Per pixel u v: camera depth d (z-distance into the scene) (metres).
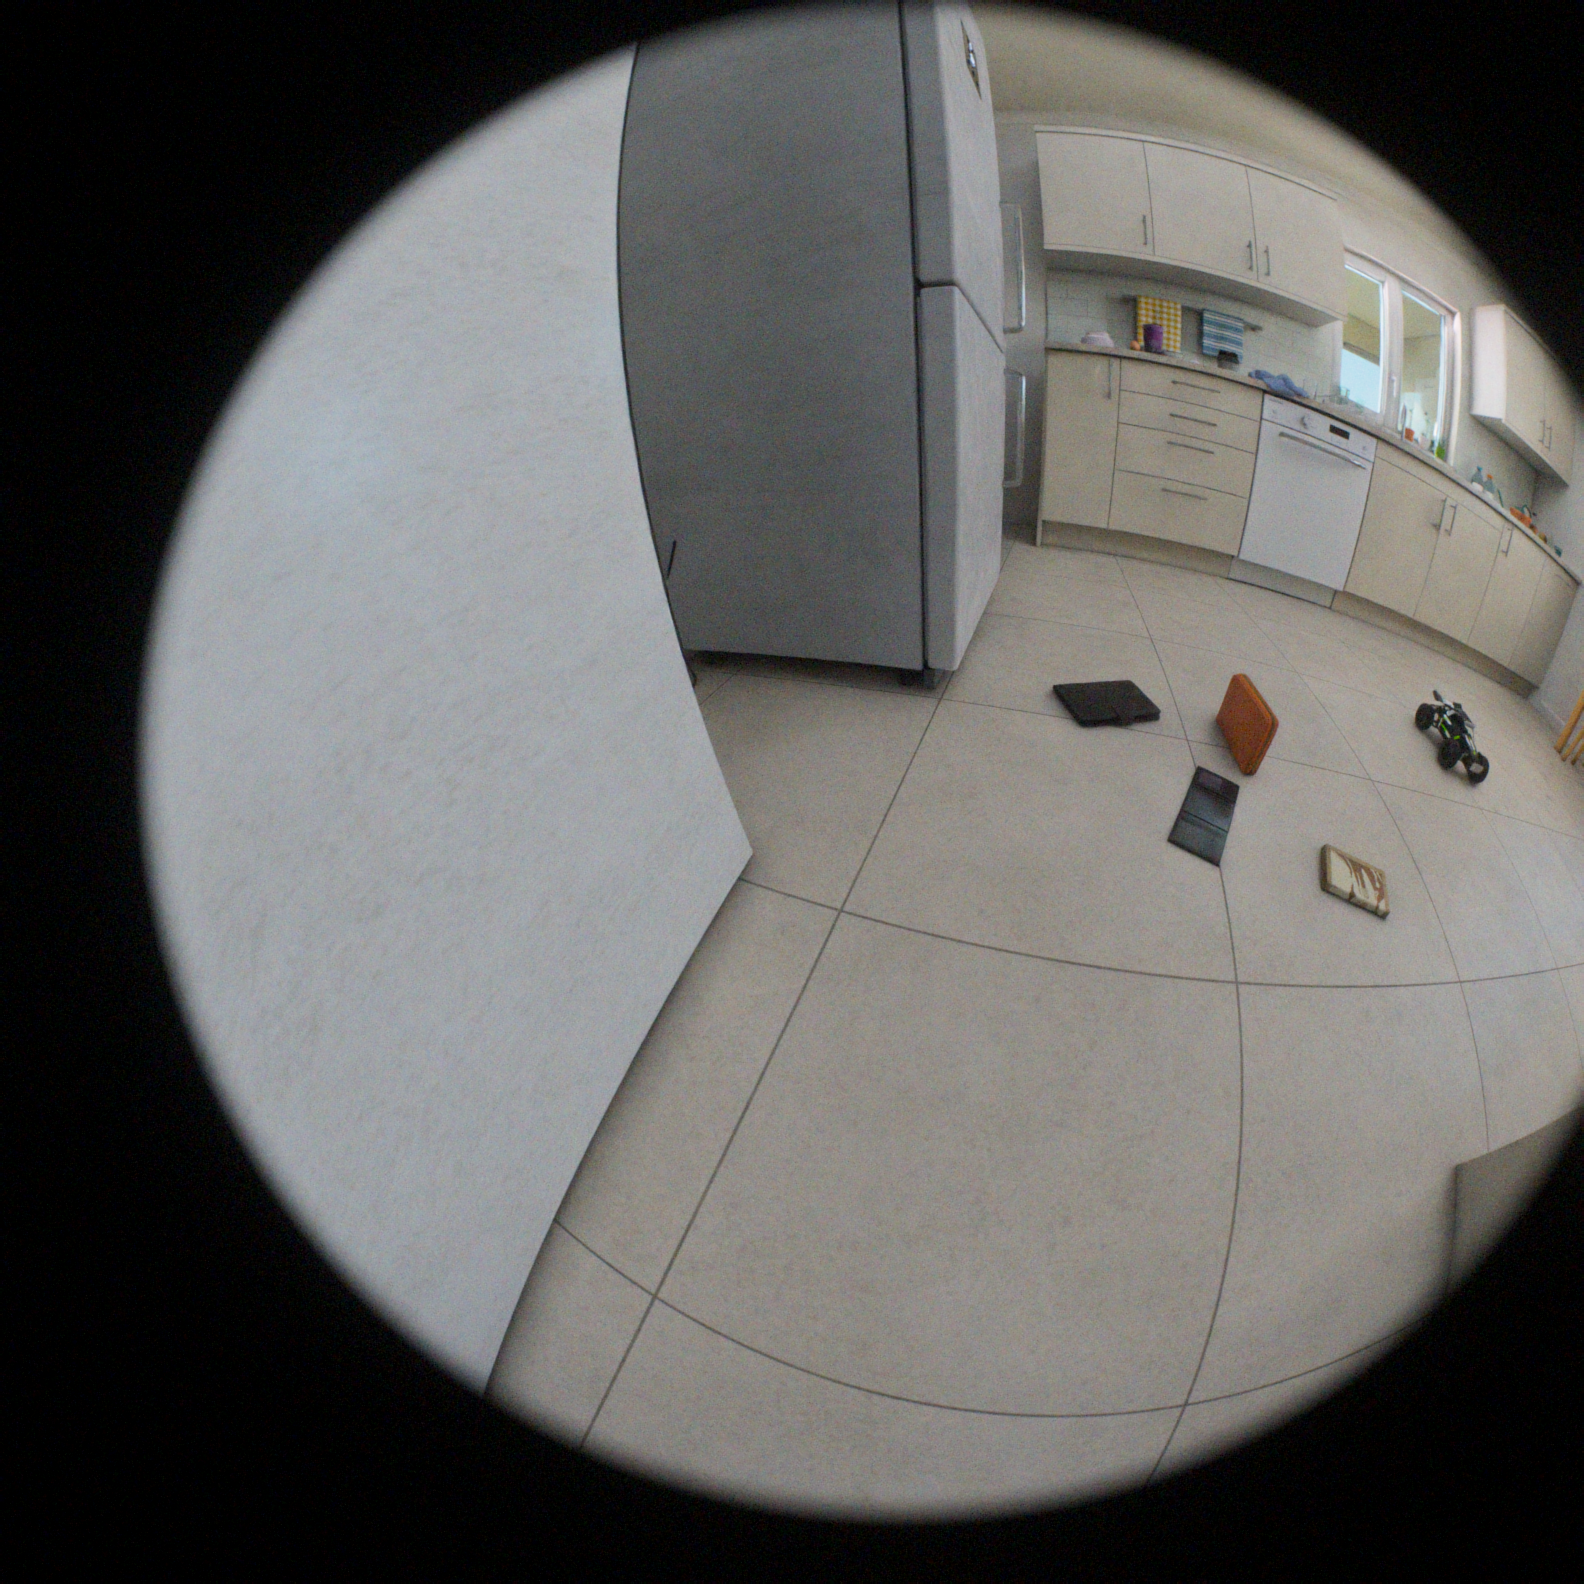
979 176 0.336
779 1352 0.127
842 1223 0.231
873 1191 0.254
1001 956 0.428
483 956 0.186
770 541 0.705
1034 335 1.545
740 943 0.444
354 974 0.096
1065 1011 0.374
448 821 0.168
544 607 0.216
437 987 0.149
